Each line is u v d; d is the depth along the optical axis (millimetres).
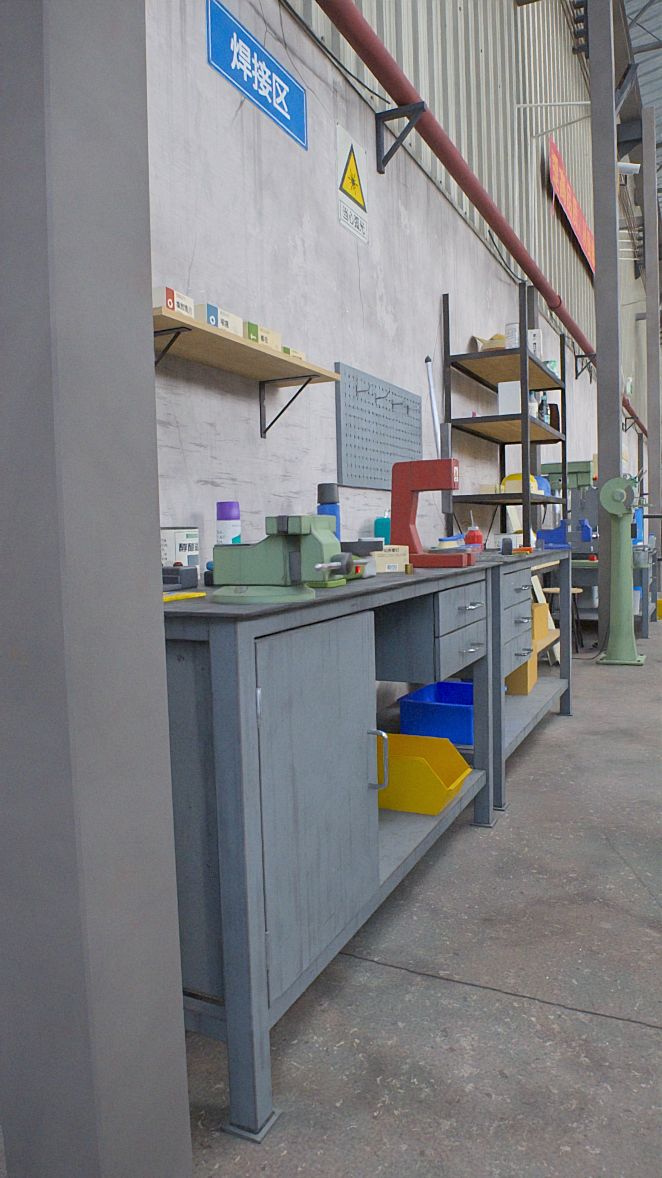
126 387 859
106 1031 831
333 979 1612
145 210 882
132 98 858
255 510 2440
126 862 862
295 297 2662
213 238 2218
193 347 1978
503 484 4604
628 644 5183
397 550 2015
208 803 1231
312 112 2763
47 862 818
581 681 4647
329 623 1398
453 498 4135
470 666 2638
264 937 1196
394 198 3491
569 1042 1382
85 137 793
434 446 4008
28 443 785
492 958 1674
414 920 1853
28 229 766
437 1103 1241
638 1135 1151
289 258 2622
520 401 4013
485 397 4911
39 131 752
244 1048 1174
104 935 830
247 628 1149
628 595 5178
